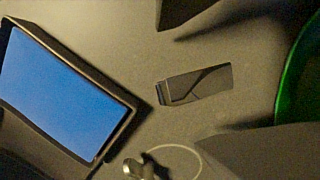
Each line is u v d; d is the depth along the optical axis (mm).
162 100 93
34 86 84
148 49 90
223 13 81
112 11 82
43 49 76
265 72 93
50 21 83
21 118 92
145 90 98
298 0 76
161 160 118
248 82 95
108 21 84
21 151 119
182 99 94
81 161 104
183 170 122
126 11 82
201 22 84
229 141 54
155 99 100
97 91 85
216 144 56
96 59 92
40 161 123
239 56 90
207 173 124
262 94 98
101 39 88
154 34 87
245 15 81
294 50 76
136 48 90
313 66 81
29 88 84
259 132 50
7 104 91
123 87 98
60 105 88
